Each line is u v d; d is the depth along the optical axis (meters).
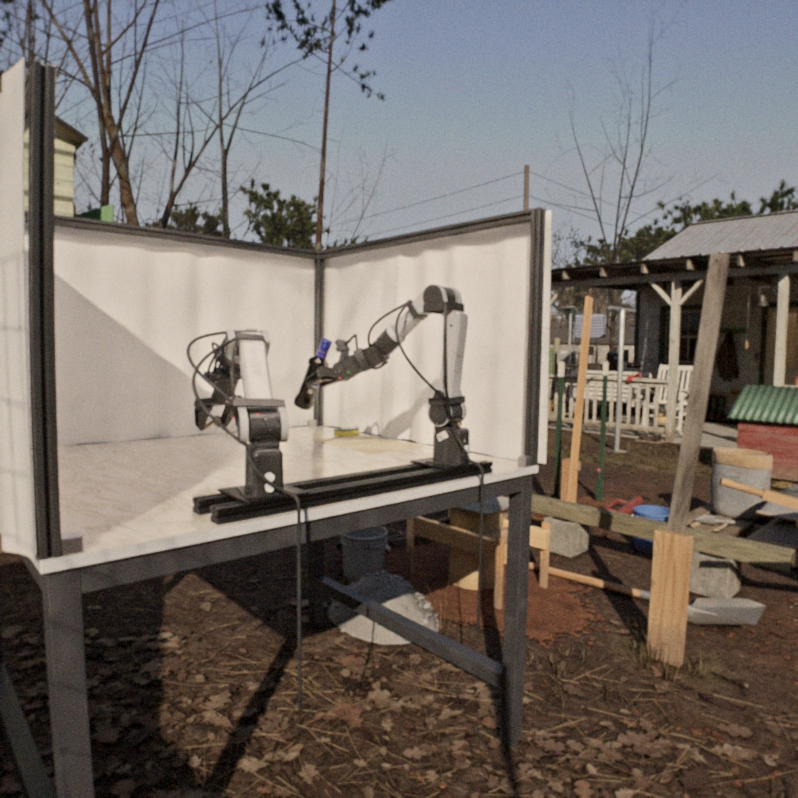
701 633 2.392
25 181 3.142
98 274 1.854
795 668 2.113
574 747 1.674
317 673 2.071
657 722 1.806
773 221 12.353
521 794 1.499
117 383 1.903
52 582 0.845
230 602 2.661
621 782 1.540
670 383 7.913
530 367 1.617
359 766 1.600
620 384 7.035
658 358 11.394
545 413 1.657
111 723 1.747
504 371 1.732
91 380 1.864
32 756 1.270
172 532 0.976
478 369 1.823
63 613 0.857
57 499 0.836
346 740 1.712
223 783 1.516
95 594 2.688
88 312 1.844
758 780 1.531
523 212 1.611
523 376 1.687
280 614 2.551
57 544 0.839
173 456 1.670
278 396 2.321
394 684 1.996
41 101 0.792
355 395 2.270
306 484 1.234
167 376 2.016
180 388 2.042
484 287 1.793
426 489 1.347
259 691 1.955
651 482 5.366
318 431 2.254
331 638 2.346
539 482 5.310
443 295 1.413
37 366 0.808
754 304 9.988
